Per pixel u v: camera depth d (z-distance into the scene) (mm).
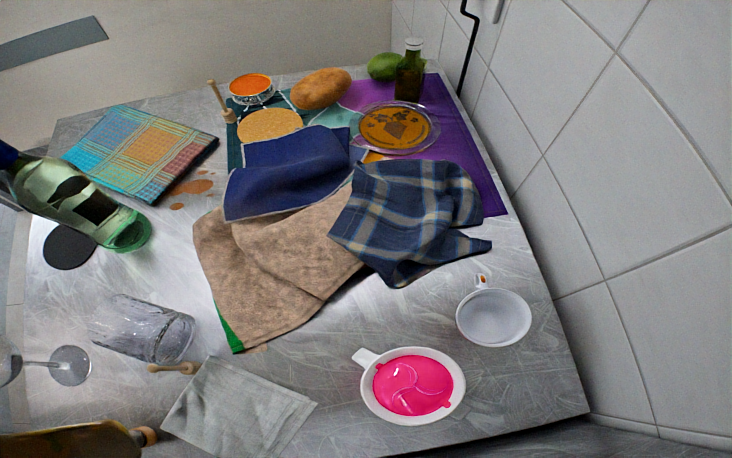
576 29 332
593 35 313
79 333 472
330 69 590
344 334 482
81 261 514
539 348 474
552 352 472
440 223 502
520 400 446
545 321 489
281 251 478
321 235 477
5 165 299
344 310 495
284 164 566
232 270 496
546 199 503
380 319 491
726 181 231
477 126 667
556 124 429
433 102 645
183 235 537
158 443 414
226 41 996
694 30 209
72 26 788
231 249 513
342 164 555
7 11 670
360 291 506
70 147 610
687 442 292
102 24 820
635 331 369
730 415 243
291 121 616
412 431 430
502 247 533
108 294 497
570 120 400
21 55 817
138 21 847
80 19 776
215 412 432
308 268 477
